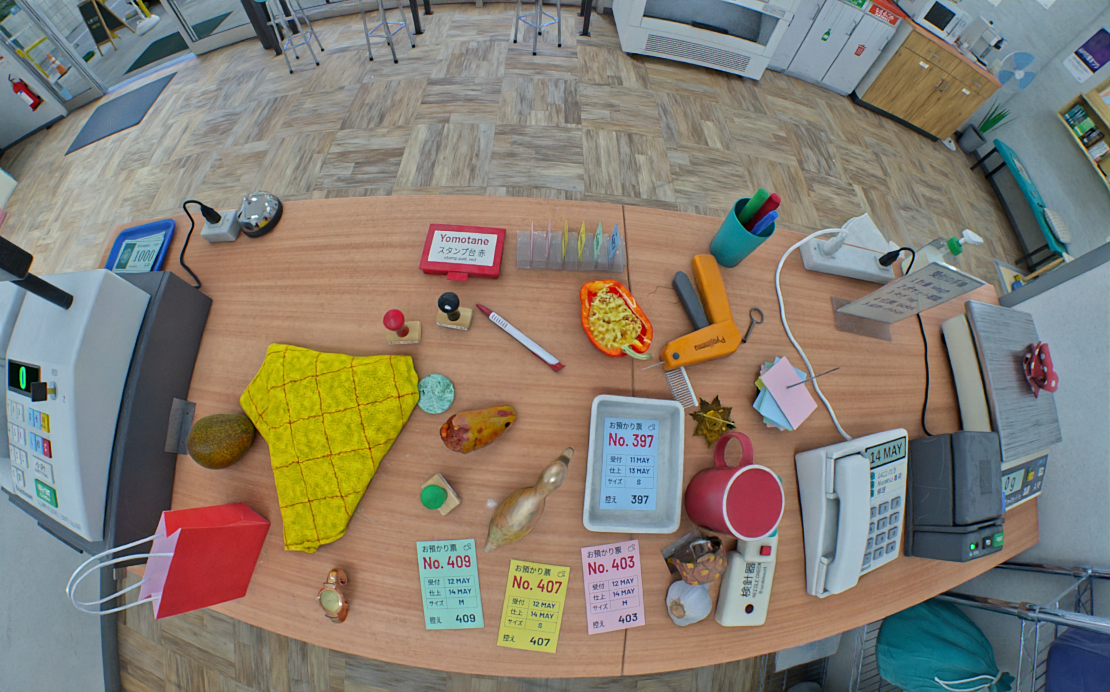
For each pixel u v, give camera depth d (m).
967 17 1.091
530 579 0.397
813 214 1.697
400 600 0.386
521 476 0.437
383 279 0.515
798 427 0.456
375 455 0.412
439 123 1.816
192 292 0.455
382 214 0.551
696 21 1.836
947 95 1.648
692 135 1.833
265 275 0.518
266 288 0.511
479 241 0.515
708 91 1.988
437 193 1.658
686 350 0.461
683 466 0.441
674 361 0.456
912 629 0.504
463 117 1.830
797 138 1.899
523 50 2.060
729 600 0.362
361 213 0.552
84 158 1.950
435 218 0.548
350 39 2.162
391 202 0.558
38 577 0.654
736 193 1.708
